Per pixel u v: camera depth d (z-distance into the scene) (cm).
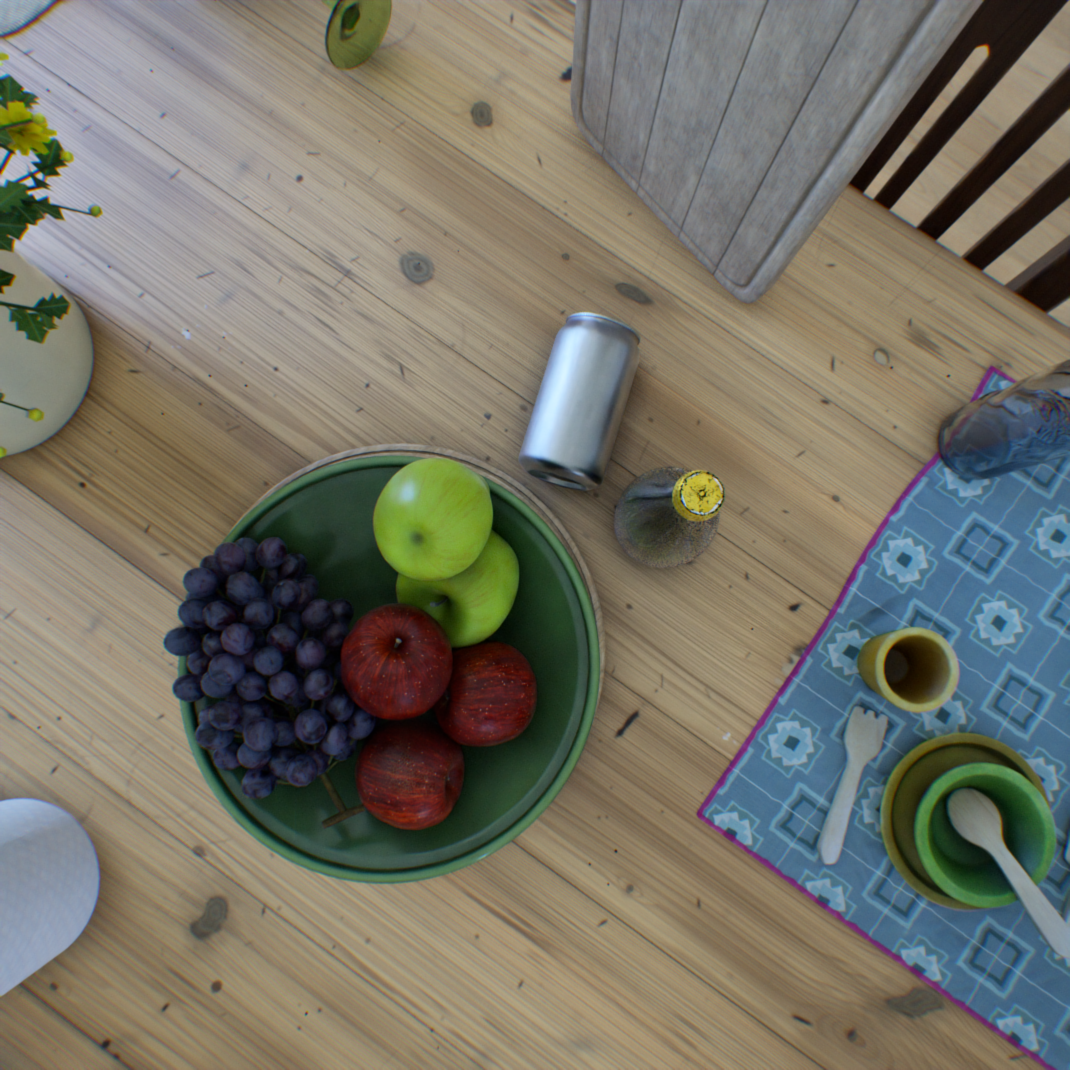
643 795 61.1
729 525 63.1
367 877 49.5
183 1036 59.4
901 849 60.0
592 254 65.3
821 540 63.0
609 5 50.4
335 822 48.7
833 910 60.2
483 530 45.0
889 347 64.6
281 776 48.2
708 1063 59.2
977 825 58.1
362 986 59.7
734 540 63.0
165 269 65.1
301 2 67.4
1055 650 62.2
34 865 54.2
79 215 65.6
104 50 67.0
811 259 65.3
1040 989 59.7
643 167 61.6
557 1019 59.5
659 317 64.8
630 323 64.7
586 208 65.7
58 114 66.4
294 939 60.0
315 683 46.6
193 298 64.9
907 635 57.0
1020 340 64.7
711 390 64.2
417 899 60.3
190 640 48.0
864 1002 59.7
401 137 66.3
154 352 64.4
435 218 65.6
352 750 50.1
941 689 57.0
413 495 43.4
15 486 63.4
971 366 64.4
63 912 55.9
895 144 69.2
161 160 66.0
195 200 65.7
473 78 66.8
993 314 64.9
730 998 59.7
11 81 44.6
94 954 59.9
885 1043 59.4
